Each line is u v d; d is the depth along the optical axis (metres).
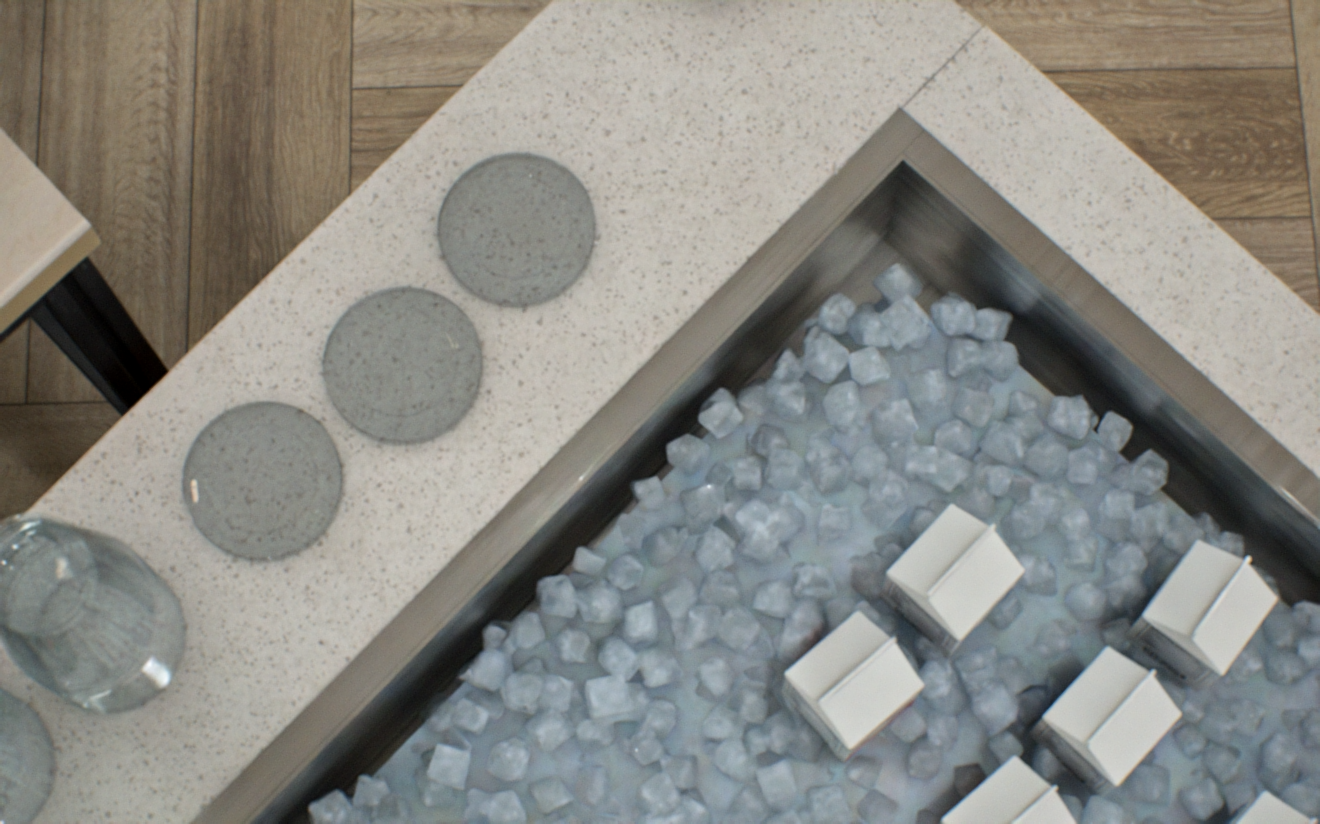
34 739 1.471
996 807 1.428
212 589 1.491
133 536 1.500
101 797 1.462
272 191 2.471
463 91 1.566
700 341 1.521
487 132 1.559
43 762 1.468
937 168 1.545
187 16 2.520
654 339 1.524
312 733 1.467
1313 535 1.498
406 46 2.506
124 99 2.499
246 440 1.514
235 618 1.487
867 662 1.429
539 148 1.556
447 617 1.482
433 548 1.495
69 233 1.496
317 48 2.508
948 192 1.541
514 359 1.523
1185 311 1.521
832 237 1.551
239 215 2.466
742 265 1.534
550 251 1.539
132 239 2.462
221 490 1.506
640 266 1.535
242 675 1.478
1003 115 1.555
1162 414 1.540
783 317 1.611
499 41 2.505
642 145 1.555
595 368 1.520
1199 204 2.447
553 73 1.568
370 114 2.489
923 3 1.574
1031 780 1.430
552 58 1.570
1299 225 2.440
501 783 1.538
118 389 1.752
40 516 1.505
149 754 1.468
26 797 1.463
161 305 2.445
